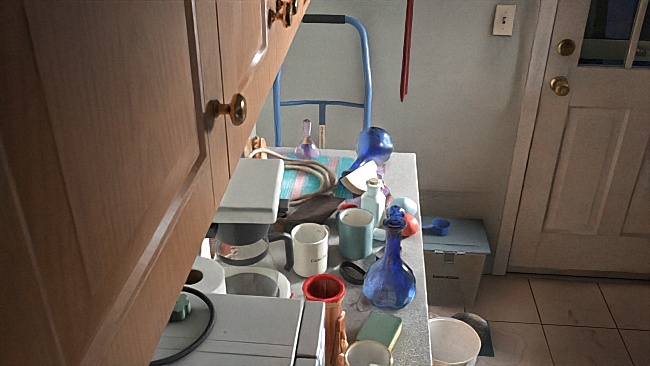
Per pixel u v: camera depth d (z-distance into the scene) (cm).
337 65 241.1
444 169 259.7
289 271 128.4
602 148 248.9
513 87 239.0
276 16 94.9
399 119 250.2
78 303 36.5
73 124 34.2
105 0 37.4
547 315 259.5
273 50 99.0
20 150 30.0
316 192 163.9
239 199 107.7
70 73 33.5
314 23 233.6
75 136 34.5
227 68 68.9
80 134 35.1
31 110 30.3
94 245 37.7
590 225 268.3
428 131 251.7
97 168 37.5
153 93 46.5
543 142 249.6
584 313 260.6
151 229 49.4
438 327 220.8
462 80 239.5
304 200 164.0
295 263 137.4
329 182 171.7
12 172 29.7
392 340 117.6
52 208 33.0
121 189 41.4
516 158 252.2
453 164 258.1
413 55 236.3
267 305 89.2
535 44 228.2
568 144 250.0
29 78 29.9
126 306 43.4
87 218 36.5
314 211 155.3
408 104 246.6
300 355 81.3
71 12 33.3
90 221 36.9
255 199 107.7
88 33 35.4
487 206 266.8
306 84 246.3
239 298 90.5
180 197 55.5
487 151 253.7
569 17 223.9
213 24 62.0
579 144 249.0
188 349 80.5
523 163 253.0
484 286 275.9
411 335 122.4
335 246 148.1
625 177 254.0
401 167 182.3
